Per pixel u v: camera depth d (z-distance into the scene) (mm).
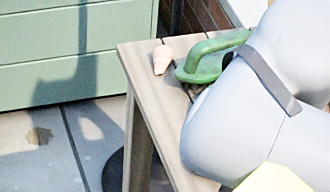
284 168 532
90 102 2558
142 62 1415
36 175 2306
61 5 2269
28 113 2499
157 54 1397
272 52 557
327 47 556
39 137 2418
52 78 2429
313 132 536
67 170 2330
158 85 1372
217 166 546
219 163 544
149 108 1327
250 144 535
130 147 1541
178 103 1341
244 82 548
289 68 554
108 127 2478
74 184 2291
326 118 549
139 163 1574
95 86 2502
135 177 1597
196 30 2583
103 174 2307
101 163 2362
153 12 2385
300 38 558
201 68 1356
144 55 1430
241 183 549
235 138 536
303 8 565
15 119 2474
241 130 535
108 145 2420
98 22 2347
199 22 2543
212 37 1485
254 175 530
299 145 532
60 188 2275
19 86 2410
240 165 540
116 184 2259
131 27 2396
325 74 553
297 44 556
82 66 2435
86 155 2382
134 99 1461
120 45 1447
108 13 2337
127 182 1613
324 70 553
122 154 2348
